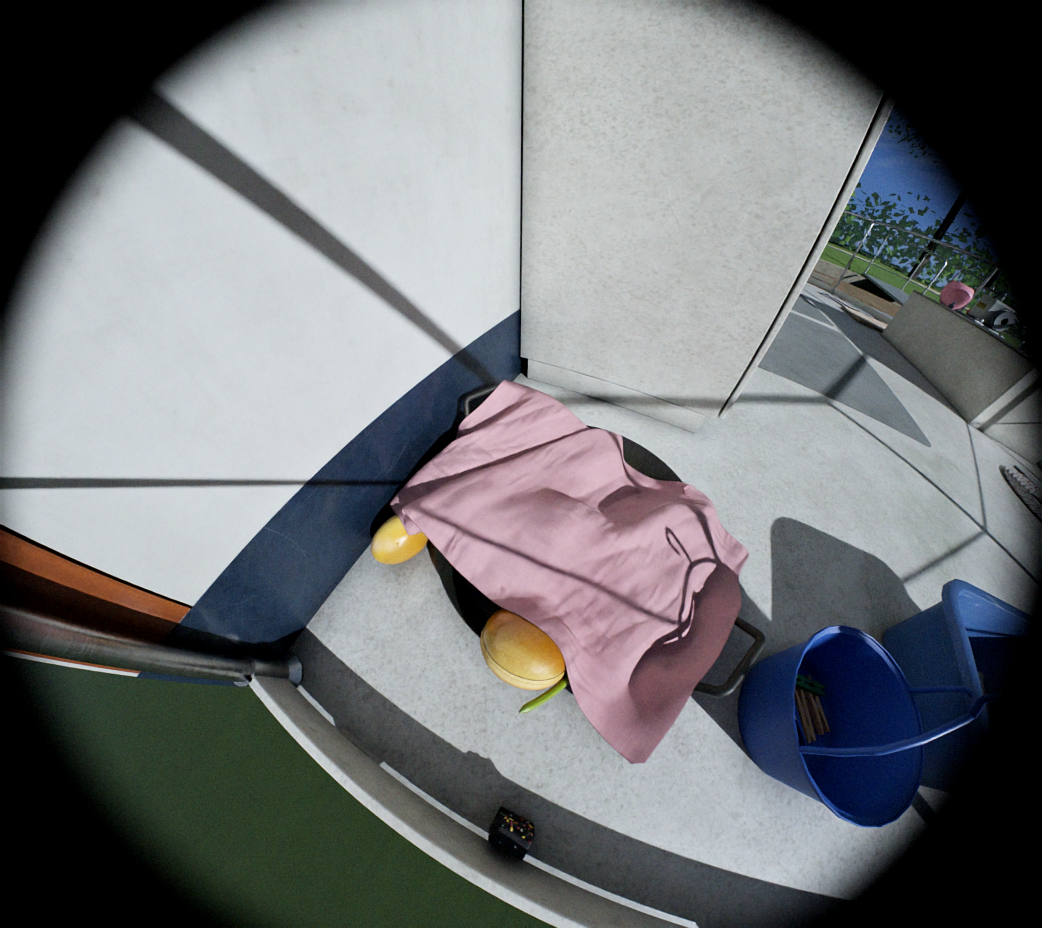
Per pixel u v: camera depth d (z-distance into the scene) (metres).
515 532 0.307
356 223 0.194
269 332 0.176
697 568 0.310
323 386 0.241
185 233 0.101
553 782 0.225
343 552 0.346
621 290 0.413
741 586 0.344
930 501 0.418
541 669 0.231
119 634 0.116
